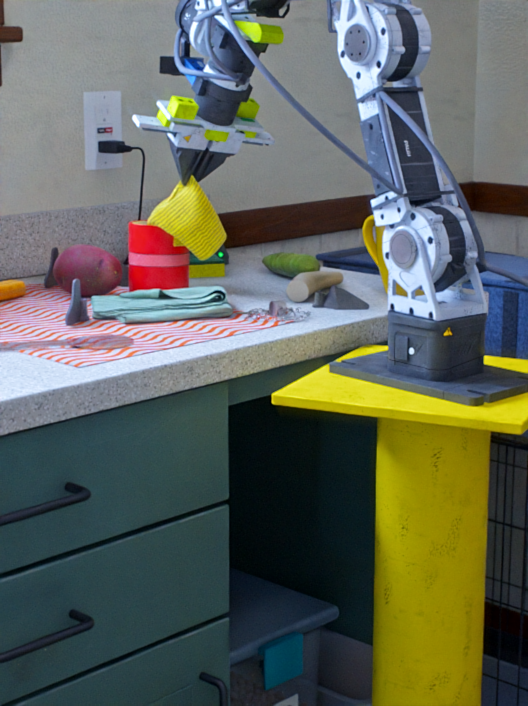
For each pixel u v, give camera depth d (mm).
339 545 2153
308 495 2181
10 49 1961
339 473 2129
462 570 1541
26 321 1708
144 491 1514
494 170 2766
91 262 1818
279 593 1939
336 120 2480
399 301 1523
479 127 2774
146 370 1476
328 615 1883
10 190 1998
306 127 2426
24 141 2002
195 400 1549
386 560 1561
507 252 2776
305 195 2451
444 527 1523
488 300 2080
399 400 1461
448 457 1506
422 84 2640
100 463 1462
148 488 1518
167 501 1542
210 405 1568
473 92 2761
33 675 1440
